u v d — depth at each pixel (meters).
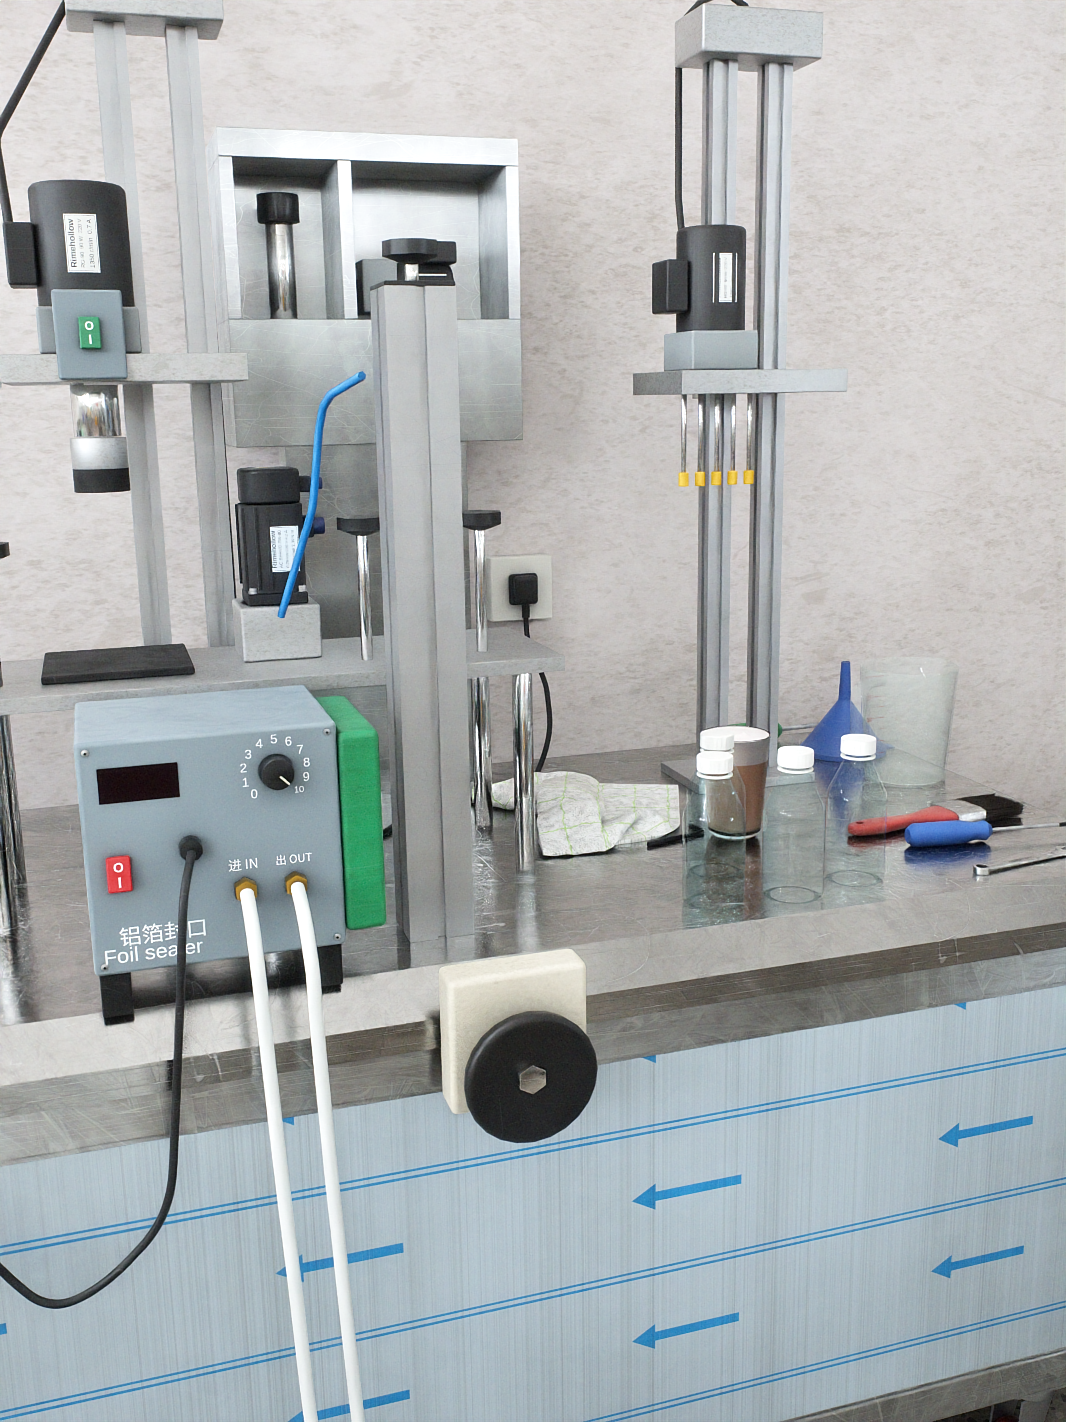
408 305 1.122
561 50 1.744
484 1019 1.122
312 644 1.389
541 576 1.845
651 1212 1.287
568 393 1.839
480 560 1.387
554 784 1.643
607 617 1.923
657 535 1.921
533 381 1.821
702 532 1.684
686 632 1.965
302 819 1.102
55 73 1.575
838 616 2.036
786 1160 1.322
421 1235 1.216
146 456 1.455
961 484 2.054
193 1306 1.163
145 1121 1.114
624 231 1.817
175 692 1.268
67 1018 1.099
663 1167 1.280
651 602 1.939
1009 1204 1.422
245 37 1.629
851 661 2.059
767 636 1.726
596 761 1.847
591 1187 1.261
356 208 1.650
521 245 1.779
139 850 1.067
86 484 1.300
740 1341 1.351
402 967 1.186
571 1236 1.265
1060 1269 1.463
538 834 1.499
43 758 1.728
